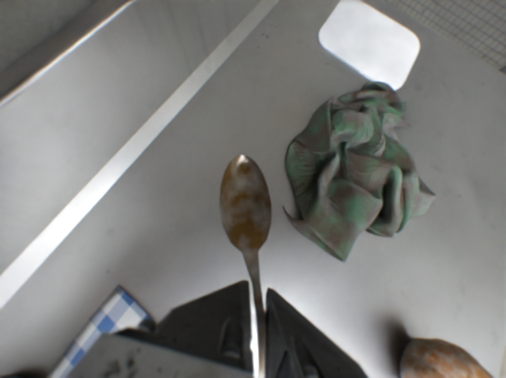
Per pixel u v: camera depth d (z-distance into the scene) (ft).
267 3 0.933
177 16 0.593
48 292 0.575
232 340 0.207
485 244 0.696
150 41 0.562
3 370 0.520
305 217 0.608
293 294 0.613
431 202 0.658
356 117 0.621
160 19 0.553
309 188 0.692
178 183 0.688
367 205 0.585
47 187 0.529
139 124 0.682
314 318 0.599
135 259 0.613
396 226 0.582
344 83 0.856
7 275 0.553
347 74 0.871
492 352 0.603
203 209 0.669
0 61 0.391
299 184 0.700
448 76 0.905
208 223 0.657
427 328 0.610
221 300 0.261
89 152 0.579
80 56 0.442
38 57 0.406
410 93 0.863
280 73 0.849
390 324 0.607
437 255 0.675
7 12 0.368
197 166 0.710
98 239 0.622
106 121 0.574
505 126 0.846
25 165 0.461
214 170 0.709
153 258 0.617
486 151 0.804
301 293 0.616
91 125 0.543
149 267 0.609
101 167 0.641
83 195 0.628
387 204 0.632
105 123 0.574
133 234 0.633
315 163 0.730
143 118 0.683
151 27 0.544
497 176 0.775
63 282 0.584
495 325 0.625
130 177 0.683
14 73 0.392
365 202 0.587
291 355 0.198
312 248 0.655
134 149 0.694
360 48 0.907
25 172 0.468
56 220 0.597
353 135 0.656
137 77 0.585
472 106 0.865
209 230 0.651
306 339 0.236
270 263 0.634
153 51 0.585
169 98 0.736
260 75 0.840
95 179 0.639
